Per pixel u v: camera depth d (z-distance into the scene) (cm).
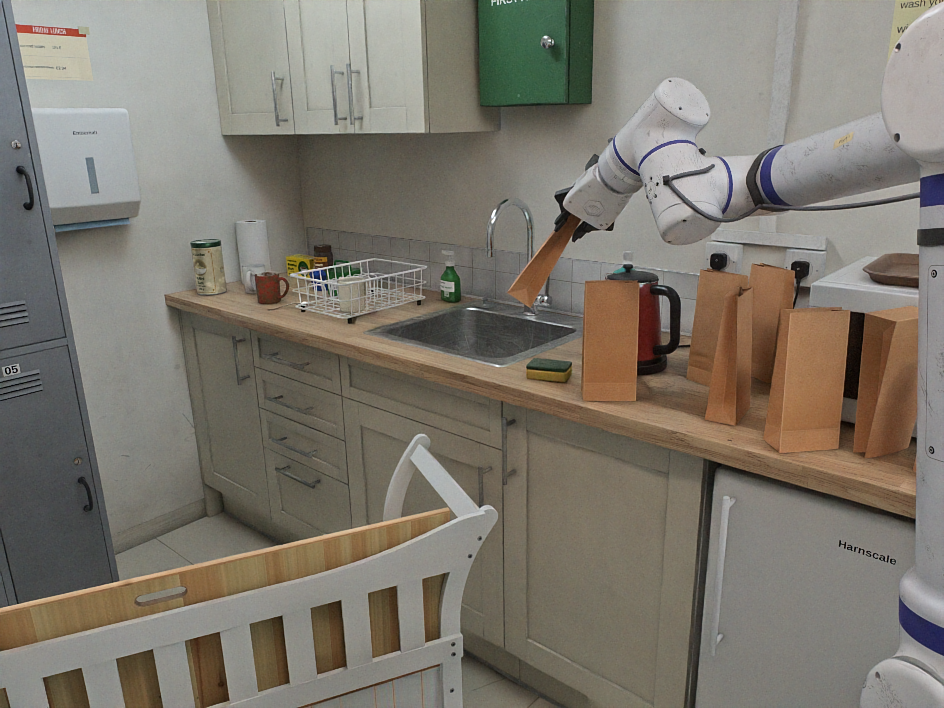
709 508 149.0
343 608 138.3
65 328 201.8
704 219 114.5
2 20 178.2
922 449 70.1
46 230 193.8
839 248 172.5
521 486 176.0
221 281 263.3
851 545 125.3
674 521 150.0
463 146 239.6
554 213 222.5
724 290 156.7
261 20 240.9
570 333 212.7
